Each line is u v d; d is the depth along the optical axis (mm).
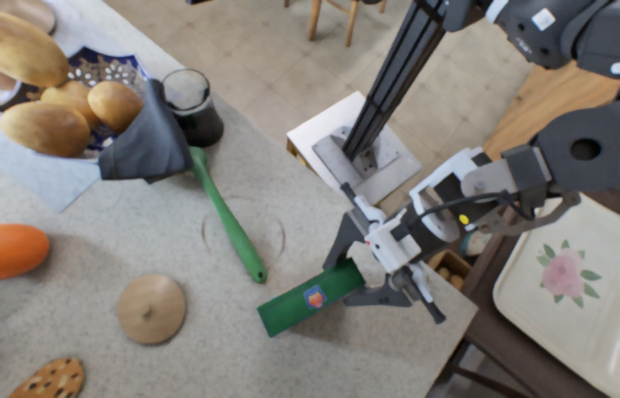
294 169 557
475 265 760
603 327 744
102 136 520
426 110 1730
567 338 724
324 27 1818
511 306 731
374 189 1039
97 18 602
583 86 1016
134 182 516
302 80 1690
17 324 439
